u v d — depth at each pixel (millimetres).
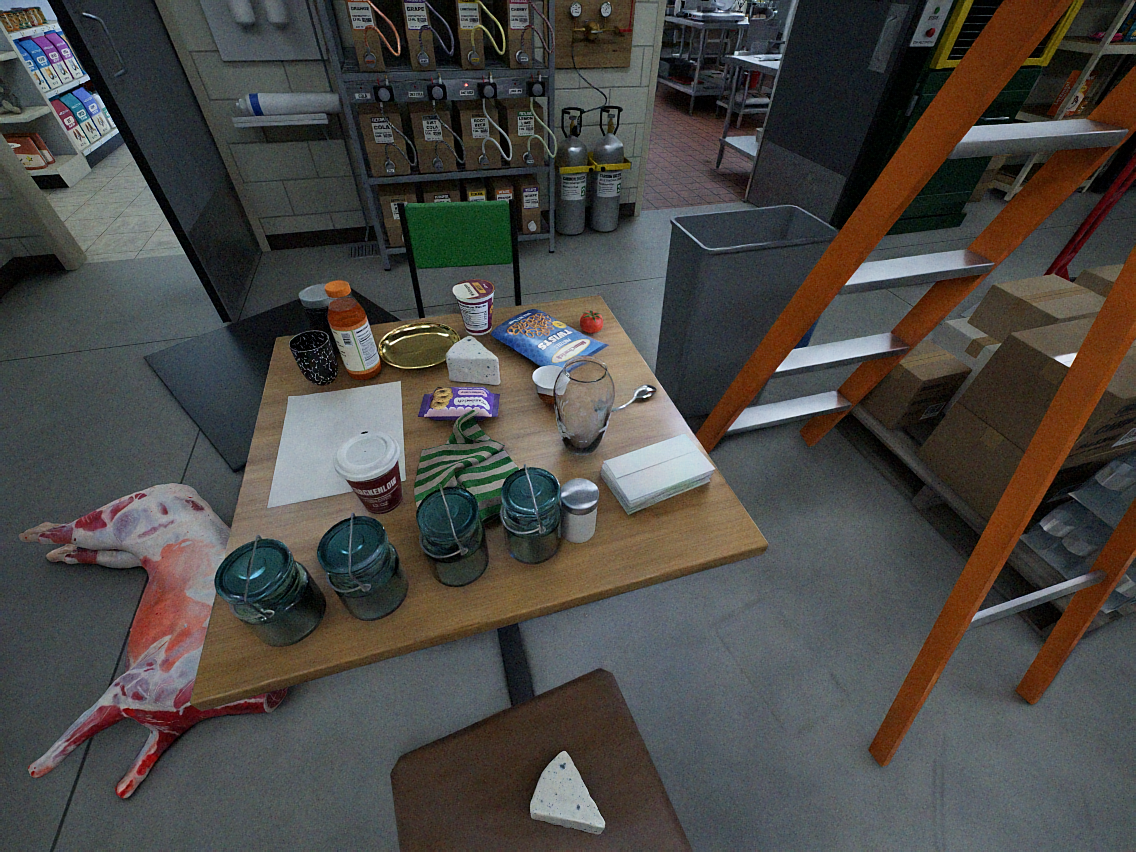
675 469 809
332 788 1111
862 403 1918
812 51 3027
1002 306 1699
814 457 1893
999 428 1446
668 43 6874
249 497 792
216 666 605
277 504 783
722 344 1780
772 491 1766
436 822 721
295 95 2495
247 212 2911
